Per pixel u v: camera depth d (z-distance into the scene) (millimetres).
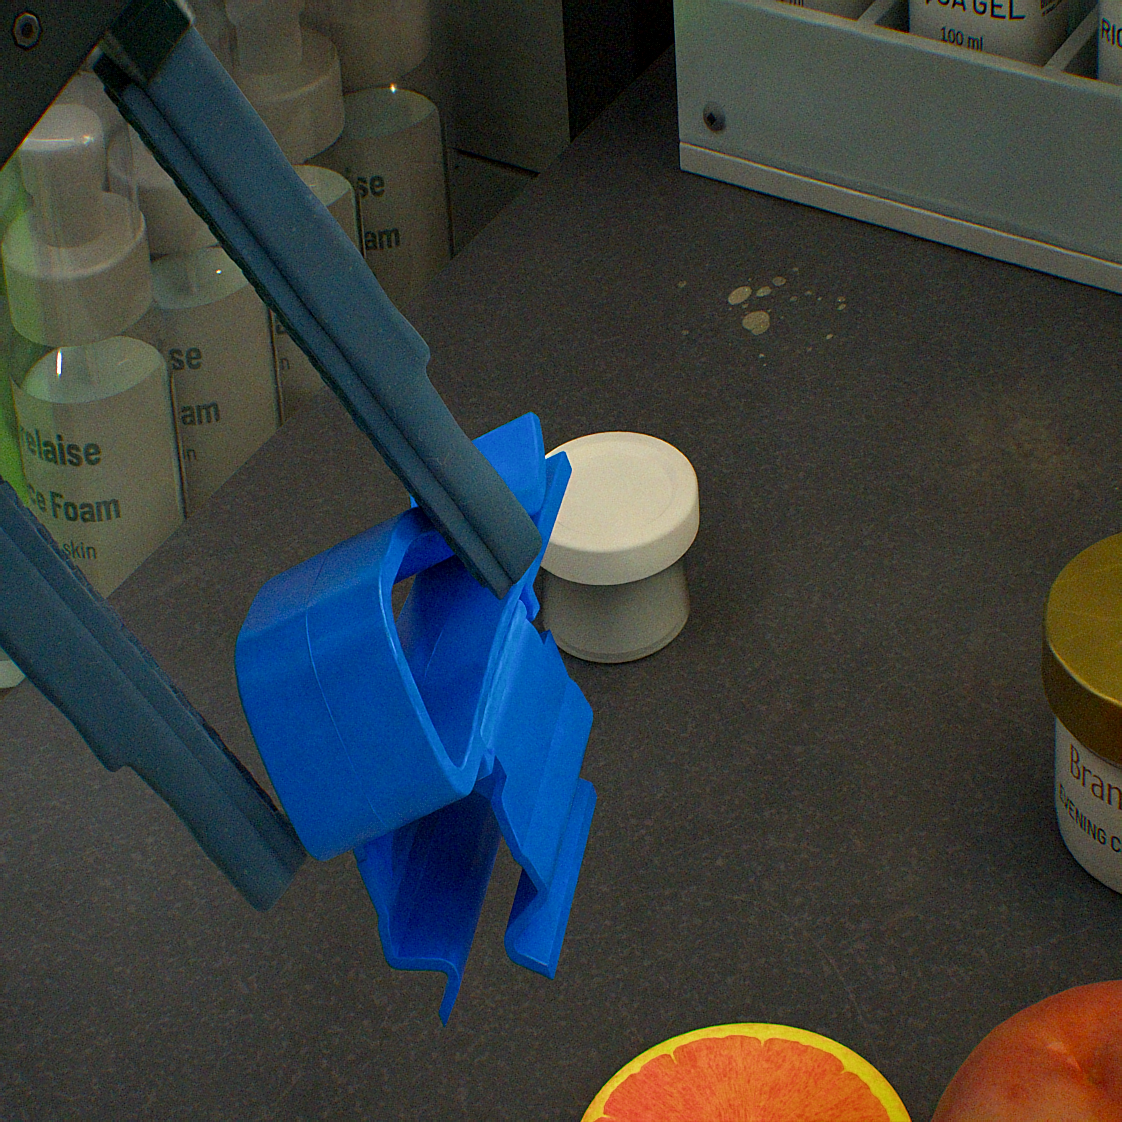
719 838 771
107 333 969
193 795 523
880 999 726
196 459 1031
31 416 982
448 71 1169
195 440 1028
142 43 484
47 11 469
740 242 974
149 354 1008
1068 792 747
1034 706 798
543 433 906
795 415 903
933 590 837
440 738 540
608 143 1026
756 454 890
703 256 970
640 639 832
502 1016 732
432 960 552
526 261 976
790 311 943
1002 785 777
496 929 754
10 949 762
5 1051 736
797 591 842
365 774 521
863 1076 699
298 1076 723
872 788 780
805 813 775
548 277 968
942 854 760
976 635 822
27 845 790
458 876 572
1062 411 893
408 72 1079
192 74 491
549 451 899
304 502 891
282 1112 714
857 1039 717
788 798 780
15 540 499
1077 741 737
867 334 931
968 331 927
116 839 789
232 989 746
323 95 1038
